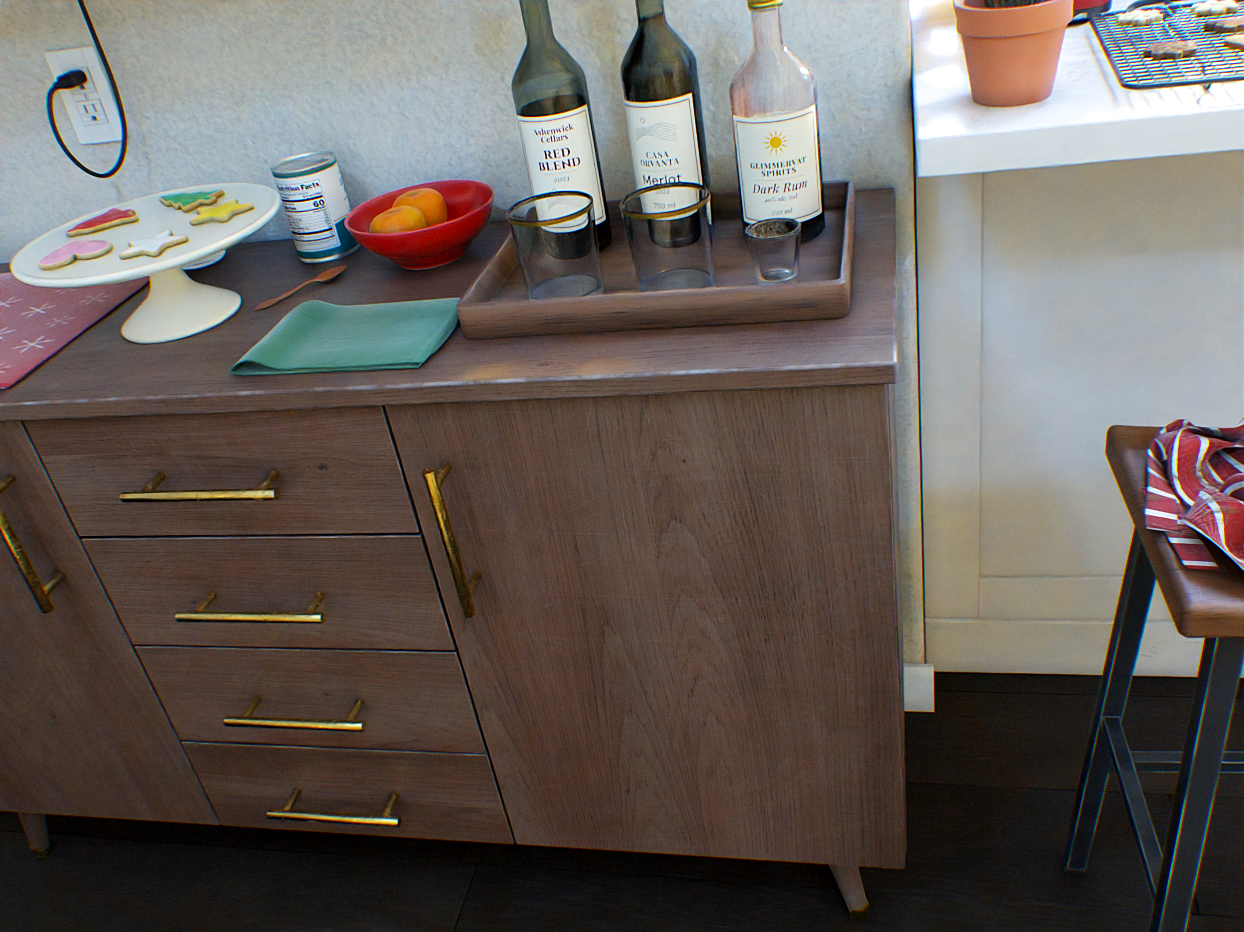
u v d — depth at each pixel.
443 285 1.208
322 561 1.170
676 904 1.440
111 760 1.432
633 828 1.298
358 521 1.130
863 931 1.367
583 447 1.027
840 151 1.255
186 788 1.432
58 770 1.467
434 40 1.279
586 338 1.035
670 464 1.018
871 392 0.939
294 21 1.300
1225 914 1.313
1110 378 1.425
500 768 1.289
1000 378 1.454
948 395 1.475
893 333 0.947
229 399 1.062
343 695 1.276
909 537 1.511
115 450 1.145
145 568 1.229
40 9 1.355
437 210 1.281
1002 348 1.432
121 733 1.397
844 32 1.187
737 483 1.014
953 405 1.482
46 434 1.152
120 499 1.181
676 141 1.113
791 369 0.927
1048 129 0.990
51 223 1.516
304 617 1.159
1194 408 1.424
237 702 1.320
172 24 1.331
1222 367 1.388
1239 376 1.390
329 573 1.177
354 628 1.214
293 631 1.236
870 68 1.201
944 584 1.638
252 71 1.343
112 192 1.471
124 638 1.299
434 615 1.179
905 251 1.302
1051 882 1.384
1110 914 1.335
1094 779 1.283
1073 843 1.356
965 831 1.466
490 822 1.345
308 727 1.250
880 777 1.175
